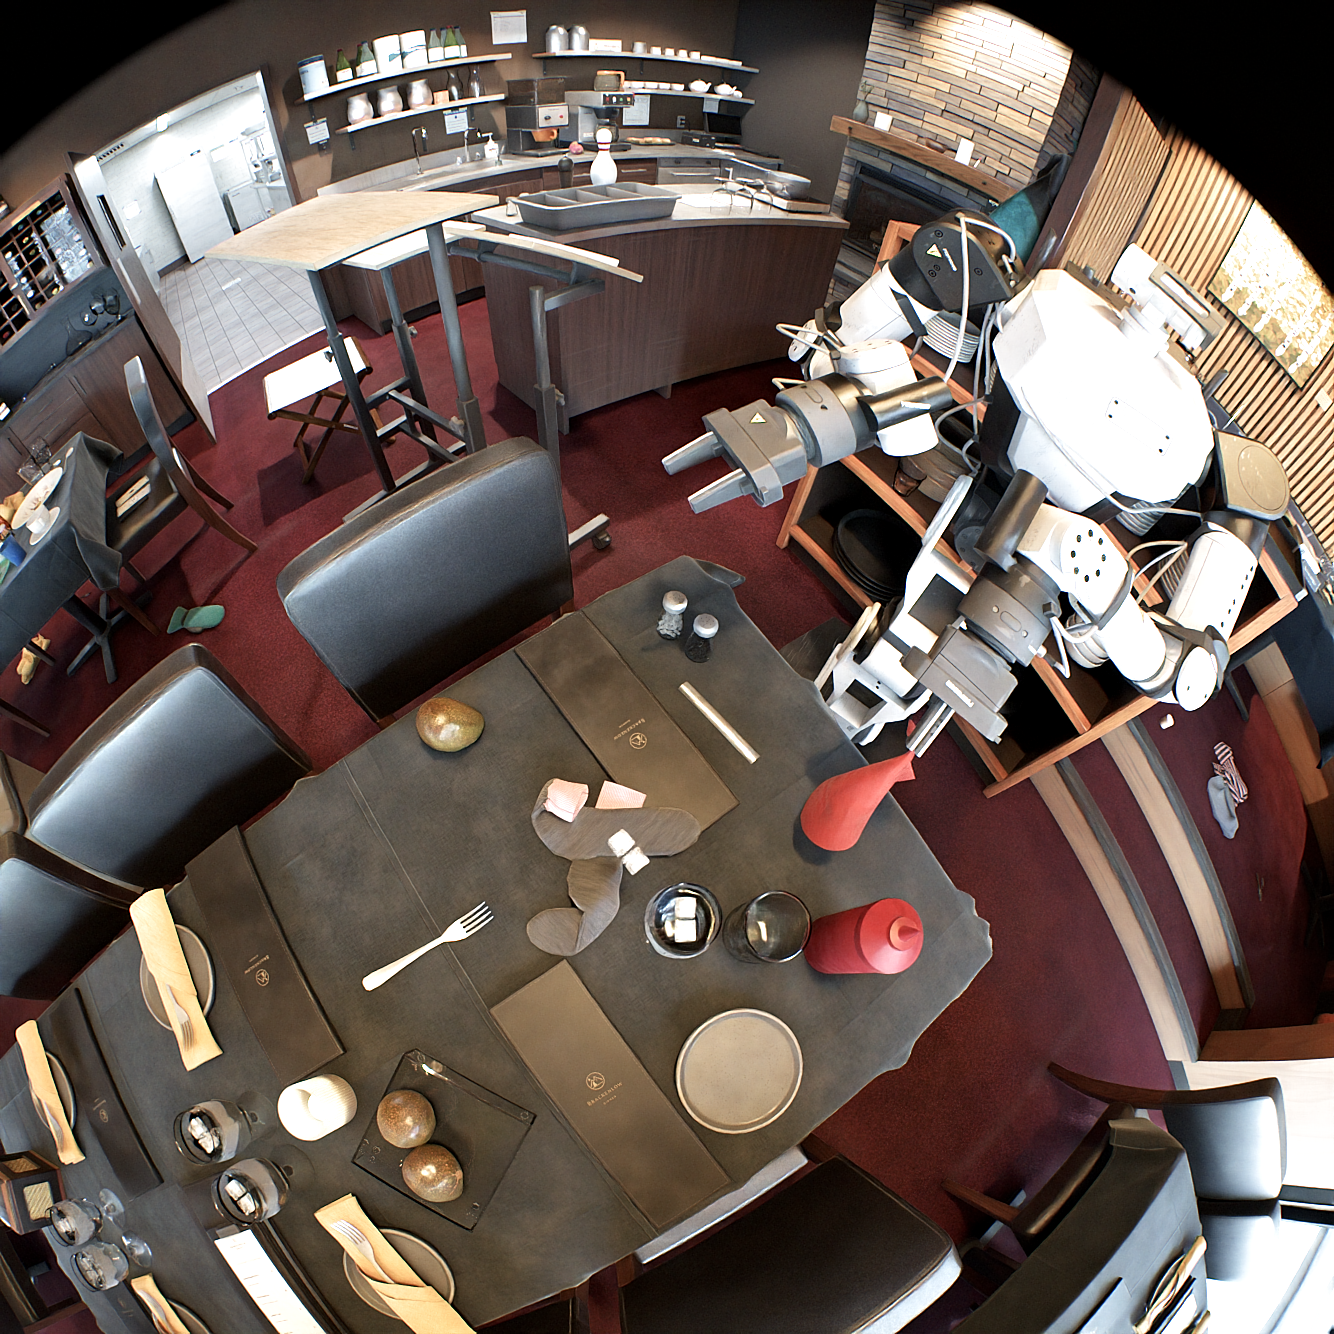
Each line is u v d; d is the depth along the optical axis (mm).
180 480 1311
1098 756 1431
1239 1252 387
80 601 1483
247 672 1663
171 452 1208
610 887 715
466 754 786
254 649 1687
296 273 2798
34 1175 488
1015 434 442
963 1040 1371
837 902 736
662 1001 702
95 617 1591
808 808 708
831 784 654
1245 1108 500
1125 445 322
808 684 824
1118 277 185
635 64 1164
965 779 1584
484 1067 676
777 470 457
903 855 753
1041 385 348
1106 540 311
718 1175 627
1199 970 1221
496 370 2104
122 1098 626
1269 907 1100
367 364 1553
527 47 888
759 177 2027
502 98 1179
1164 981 1241
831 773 784
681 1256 741
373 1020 688
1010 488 351
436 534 735
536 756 786
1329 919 1059
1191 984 1210
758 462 447
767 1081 662
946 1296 1124
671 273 1396
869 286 434
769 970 712
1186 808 1200
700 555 1781
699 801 758
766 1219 717
